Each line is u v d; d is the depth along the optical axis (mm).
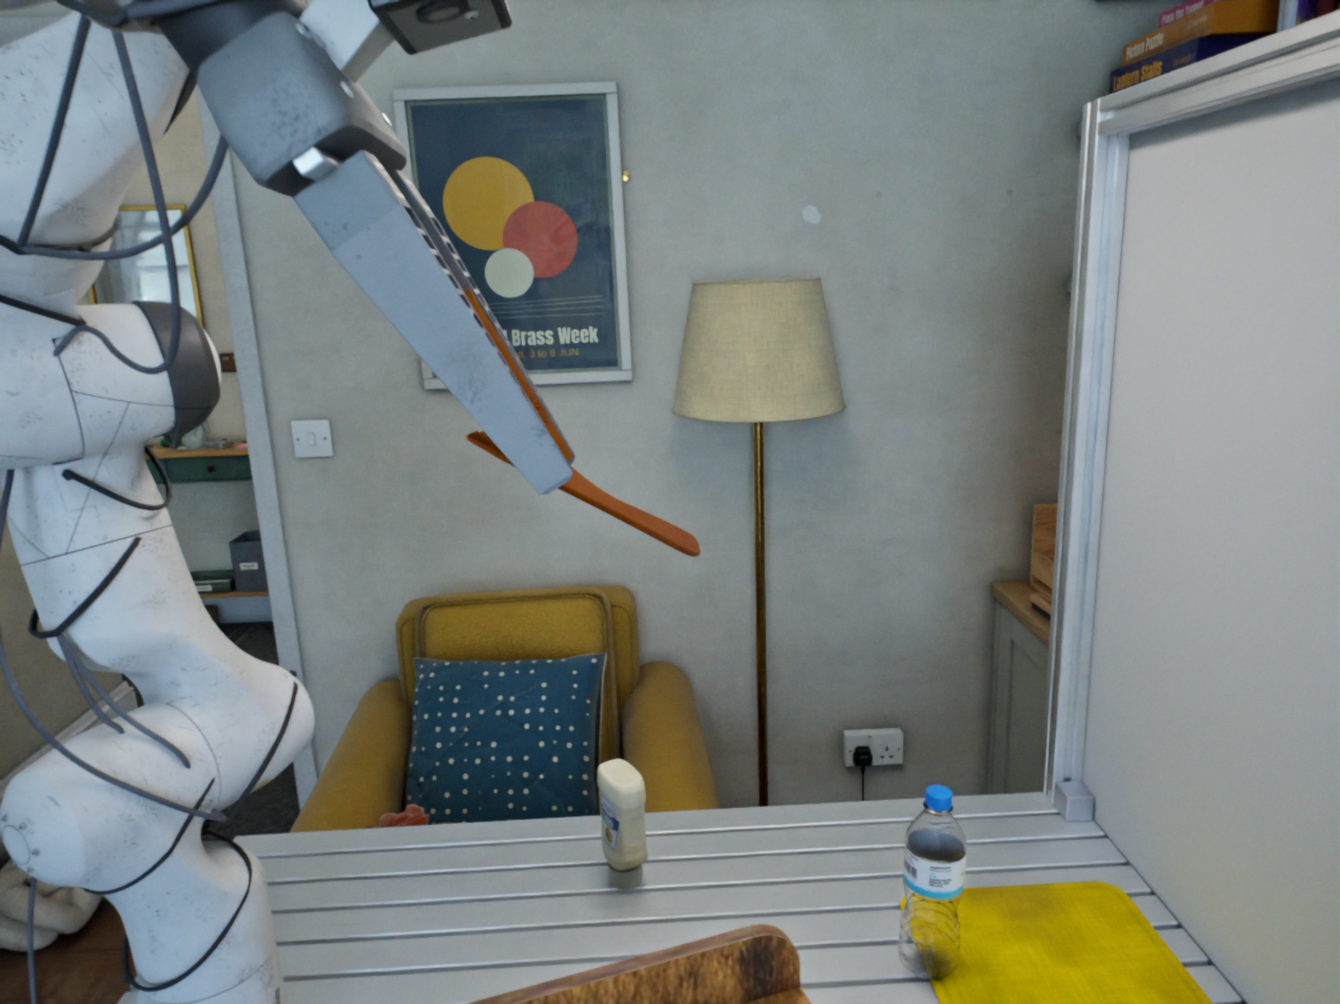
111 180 575
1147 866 1122
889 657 2354
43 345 655
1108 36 2033
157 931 779
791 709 2377
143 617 752
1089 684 1249
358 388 2148
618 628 2115
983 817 1275
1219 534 951
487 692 1853
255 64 321
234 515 4360
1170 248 1017
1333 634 799
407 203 357
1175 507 1028
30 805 691
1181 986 962
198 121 3960
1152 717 1095
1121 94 1027
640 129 2041
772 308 1808
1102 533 1195
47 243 577
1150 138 1047
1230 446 927
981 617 2338
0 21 1934
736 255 2111
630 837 1119
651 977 652
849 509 2260
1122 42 2037
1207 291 954
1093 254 1117
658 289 2122
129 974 807
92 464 728
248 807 2888
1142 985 965
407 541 2237
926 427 2220
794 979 694
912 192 2093
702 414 1862
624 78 2016
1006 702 2282
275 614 2255
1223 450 939
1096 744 1237
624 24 1991
